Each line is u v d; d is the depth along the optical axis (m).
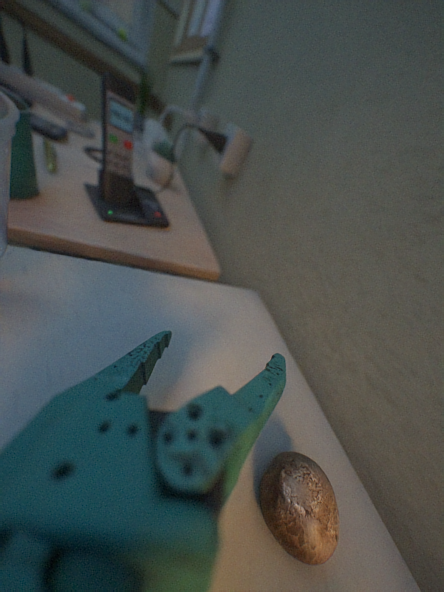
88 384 0.078
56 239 0.243
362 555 0.133
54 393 0.112
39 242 0.240
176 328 0.186
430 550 0.148
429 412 0.156
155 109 1.754
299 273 0.276
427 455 0.155
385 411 0.179
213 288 0.261
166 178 0.538
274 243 0.325
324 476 0.123
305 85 0.308
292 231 0.296
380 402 0.183
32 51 1.361
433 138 0.174
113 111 0.279
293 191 0.303
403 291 0.179
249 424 0.059
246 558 0.105
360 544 0.137
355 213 0.222
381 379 0.185
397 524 0.164
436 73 0.177
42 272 0.158
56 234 0.242
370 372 0.193
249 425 0.059
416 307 0.170
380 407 0.183
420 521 0.154
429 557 0.148
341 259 0.229
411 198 0.182
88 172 0.390
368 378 0.193
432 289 0.163
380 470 0.178
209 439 0.053
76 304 0.154
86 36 1.375
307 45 0.314
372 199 0.209
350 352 0.210
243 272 0.388
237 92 0.499
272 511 0.112
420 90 0.185
